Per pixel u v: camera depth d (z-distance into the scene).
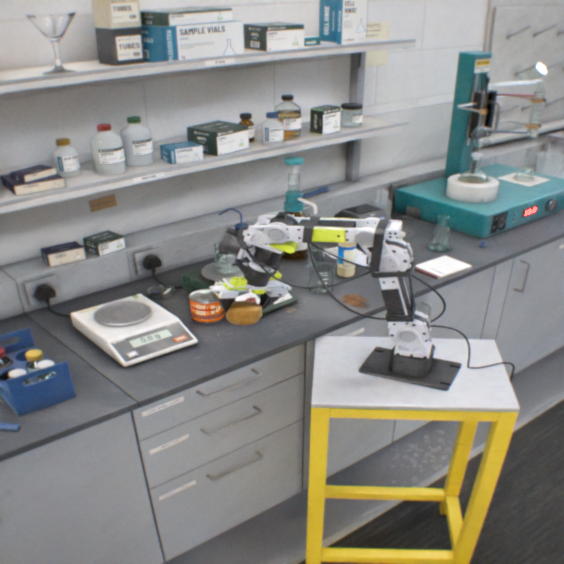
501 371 1.670
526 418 2.698
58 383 1.476
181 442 1.729
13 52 1.655
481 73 2.266
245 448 1.911
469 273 2.130
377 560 1.923
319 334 1.801
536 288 2.577
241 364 1.666
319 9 2.027
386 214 2.307
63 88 1.782
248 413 1.842
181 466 1.775
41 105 1.768
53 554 1.633
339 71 2.345
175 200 2.165
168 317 1.751
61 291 1.923
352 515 2.234
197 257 2.174
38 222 1.909
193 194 2.197
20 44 1.655
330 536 2.147
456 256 2.228
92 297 1.970
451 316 2.269
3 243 1.872
